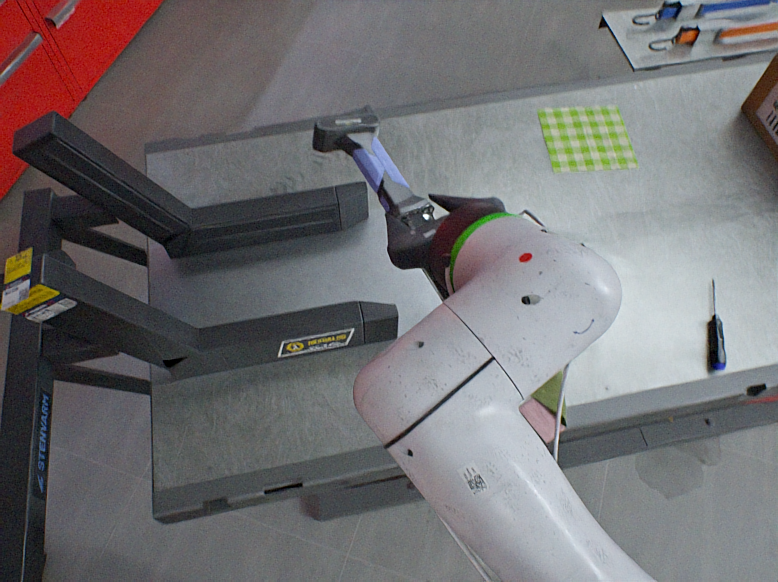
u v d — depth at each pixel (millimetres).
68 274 778
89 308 800
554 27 2615
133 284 1979
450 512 470
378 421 481
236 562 1579
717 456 1725
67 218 1005
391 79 2451
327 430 1008
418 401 464
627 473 1699
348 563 1581
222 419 1016
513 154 1304
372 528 1623
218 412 1021
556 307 465
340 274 1154
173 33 2574
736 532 1626
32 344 883
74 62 2232
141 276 1994
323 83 2437
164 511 945
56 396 1793
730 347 1088
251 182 1260
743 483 1689
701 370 1066
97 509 1640
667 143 1323
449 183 1264
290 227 1142
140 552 1589
